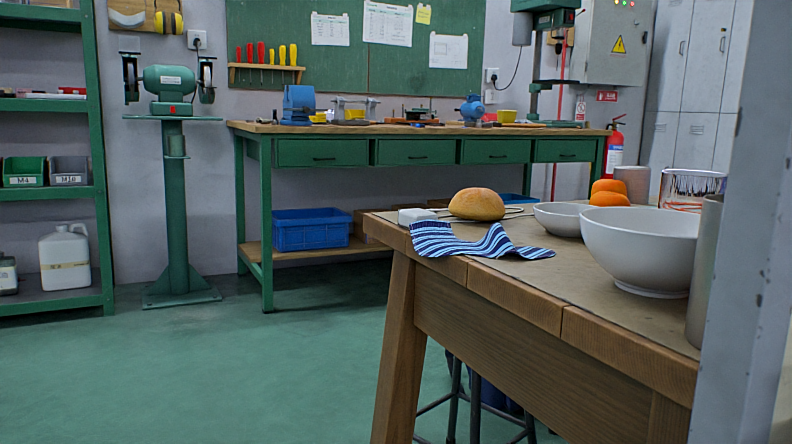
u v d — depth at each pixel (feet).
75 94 7.245
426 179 11.274
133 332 7.256
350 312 8.188
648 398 1.589
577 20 12.007
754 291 0.968
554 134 9.585
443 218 2.862
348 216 9.420
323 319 7.889
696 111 12.319
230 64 8.896
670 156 12.972
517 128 9.384
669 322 1.519
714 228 1.289
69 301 7.528
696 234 1.903
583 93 12.633
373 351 6.907
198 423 5.251
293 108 7.288
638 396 1.621
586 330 1.558
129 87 7.714
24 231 8.399
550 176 12.679
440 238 2.384
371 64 10.182
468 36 10.946
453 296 2.520
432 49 10.655
